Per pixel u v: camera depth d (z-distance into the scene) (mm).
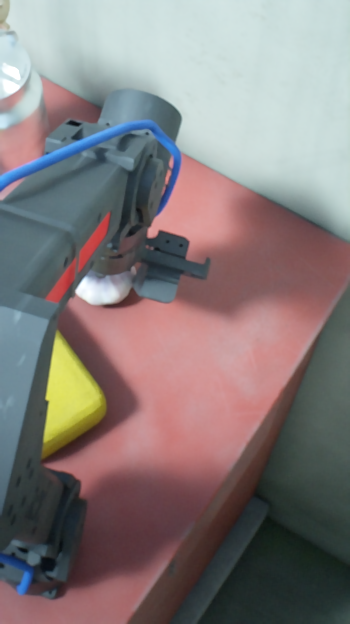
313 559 1614
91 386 739
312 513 1509
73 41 938
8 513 373
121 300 842
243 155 894
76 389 735
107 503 721
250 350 809
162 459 745
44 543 573
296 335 818
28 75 818
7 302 371
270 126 836
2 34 819
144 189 580
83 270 489
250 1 738
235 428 763
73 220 468
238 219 899
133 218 587
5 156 851
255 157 884
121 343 815
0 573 632
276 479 1491
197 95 872
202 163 949
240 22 763
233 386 787
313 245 879
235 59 800
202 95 867
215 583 1501
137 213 598
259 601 1565
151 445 753
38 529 535
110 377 793
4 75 815
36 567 615
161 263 742
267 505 1591
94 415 734
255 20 750
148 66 888
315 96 769
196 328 824
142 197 582
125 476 736
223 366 800
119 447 752
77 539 621
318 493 1421
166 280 752
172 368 799
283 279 856
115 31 881
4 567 634
